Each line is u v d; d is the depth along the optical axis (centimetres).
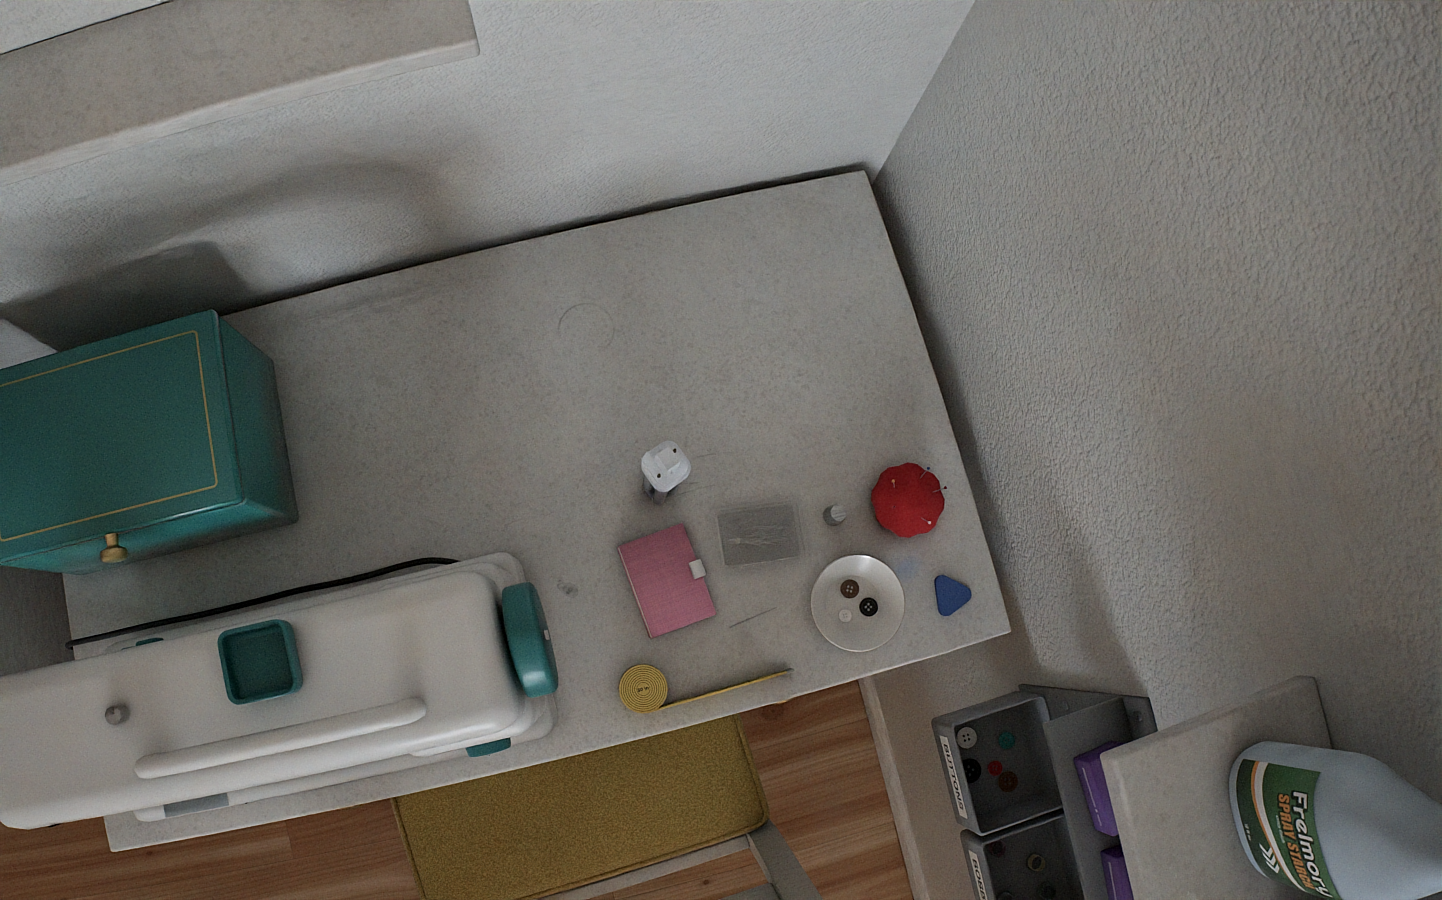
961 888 121.7
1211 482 53.6
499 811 102.4
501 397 85.2
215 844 144.0
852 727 151.6
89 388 69.5
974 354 84.0
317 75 45.6
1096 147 57.0
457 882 100.4
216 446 68.9
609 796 102.5
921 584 82.8
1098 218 59.1
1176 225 51.2
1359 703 43.4
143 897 141.5
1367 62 34.4
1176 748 45.6
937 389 86.7
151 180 62.8
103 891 141.3
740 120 77.9
